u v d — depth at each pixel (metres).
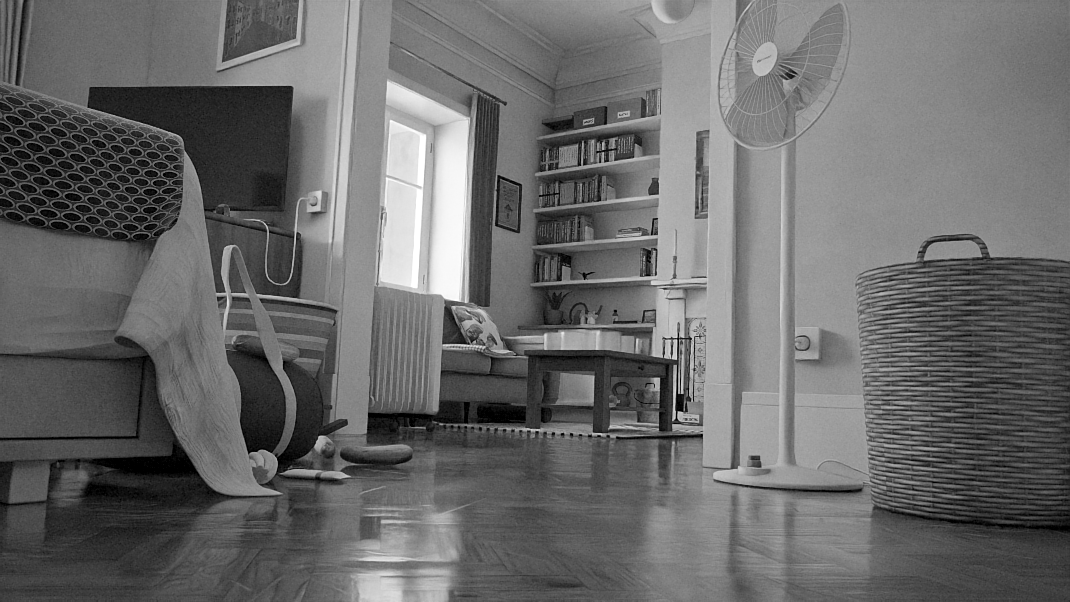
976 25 2.027
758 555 0.951
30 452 1.099
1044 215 1.898
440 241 6.421
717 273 2.323
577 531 1.072
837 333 2.132
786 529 1.165
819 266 2.178
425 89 5.981
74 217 1.143
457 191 6.380
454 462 2.084
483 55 6.586
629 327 6.252
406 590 0.713
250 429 1.696
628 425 5.664
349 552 0.870
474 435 3.540
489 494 1.436
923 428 1.351
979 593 0.794
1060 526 1.292
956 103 2.033
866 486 1.885
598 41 6.897
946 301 1.335
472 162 6.246
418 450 2.467
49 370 1.122
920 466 1.352
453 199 6.395
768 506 1.428
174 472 1.576
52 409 1.123
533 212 7.098
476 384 4.998
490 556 0.880
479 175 6.316
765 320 2.245
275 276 3.253
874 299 1.452
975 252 1.971
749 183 2.316
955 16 2.057
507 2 6.281
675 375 5.956
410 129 6.377
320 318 2.857
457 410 6.162
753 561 0.913
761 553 0.965
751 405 2.221
